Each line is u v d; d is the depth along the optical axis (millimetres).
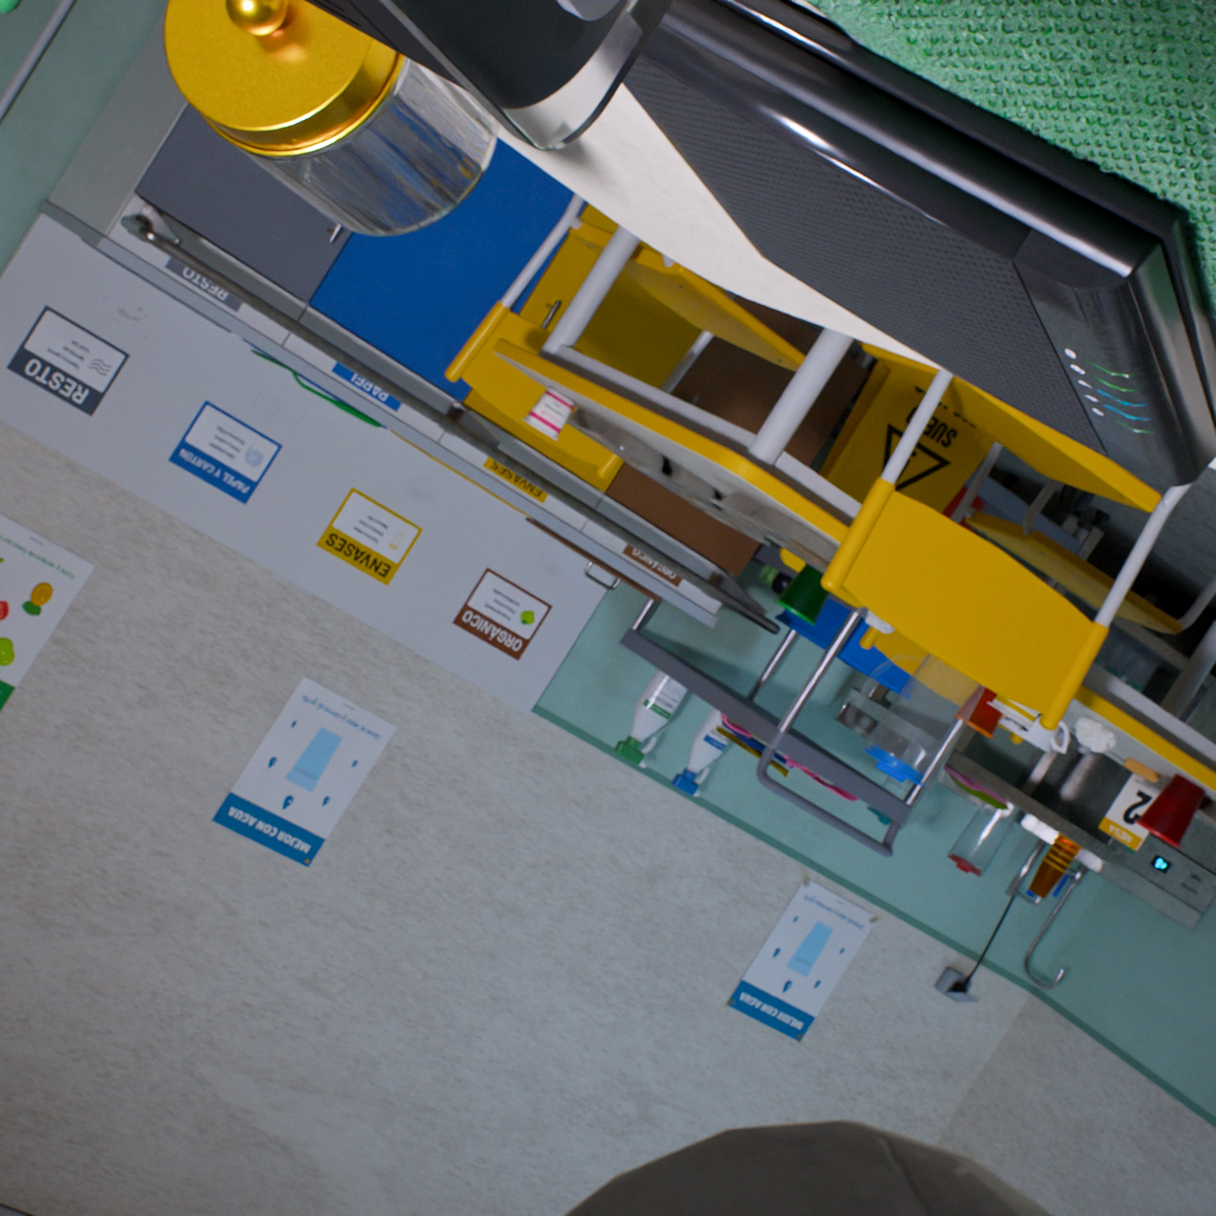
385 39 199
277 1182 6277
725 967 6701
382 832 6108
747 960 6727
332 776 5998
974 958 7082
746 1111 6881
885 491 2927
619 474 5499
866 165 487
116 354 5409
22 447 5424
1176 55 388
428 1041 6351
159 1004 5980
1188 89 401
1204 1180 6456
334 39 696
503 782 6219
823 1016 6902
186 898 5926
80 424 5421
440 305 5188
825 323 911
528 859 6320
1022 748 6929
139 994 5948
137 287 5386
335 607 5869
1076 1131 6850
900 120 486
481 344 3896
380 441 5745
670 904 6559
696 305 3864
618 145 803
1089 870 7174
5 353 5304
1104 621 3082
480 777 6185
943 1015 7095
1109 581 4306
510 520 5956
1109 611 3084
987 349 586
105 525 5559
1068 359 538
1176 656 6400
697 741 6179
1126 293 472
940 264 520
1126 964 6992
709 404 5547
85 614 5602
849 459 4818
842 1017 6933
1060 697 3067
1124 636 6456
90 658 5638
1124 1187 6639
